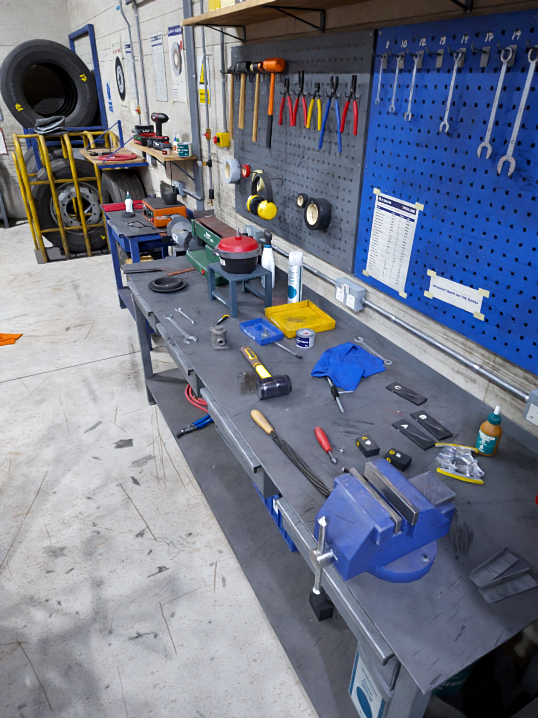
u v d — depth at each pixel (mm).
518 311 1240
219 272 2049
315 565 935
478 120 1217
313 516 1123
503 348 1307
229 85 2493
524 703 1418
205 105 2712
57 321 4045
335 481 962
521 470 1256
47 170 4922
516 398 1337
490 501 1163
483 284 1319
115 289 4660
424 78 1338
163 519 2234
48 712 1550
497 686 1458
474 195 1279
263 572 1795
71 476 2473
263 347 1827
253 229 2549
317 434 1349
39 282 4815
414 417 1440
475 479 1210
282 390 1513
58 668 1666
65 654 1707
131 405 3011
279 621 1633
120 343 3713
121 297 4107
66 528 2187
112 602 1878
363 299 1830
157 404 2764
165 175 3914
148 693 1600
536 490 1195
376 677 1227
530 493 1186
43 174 5054
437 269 1458
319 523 959
